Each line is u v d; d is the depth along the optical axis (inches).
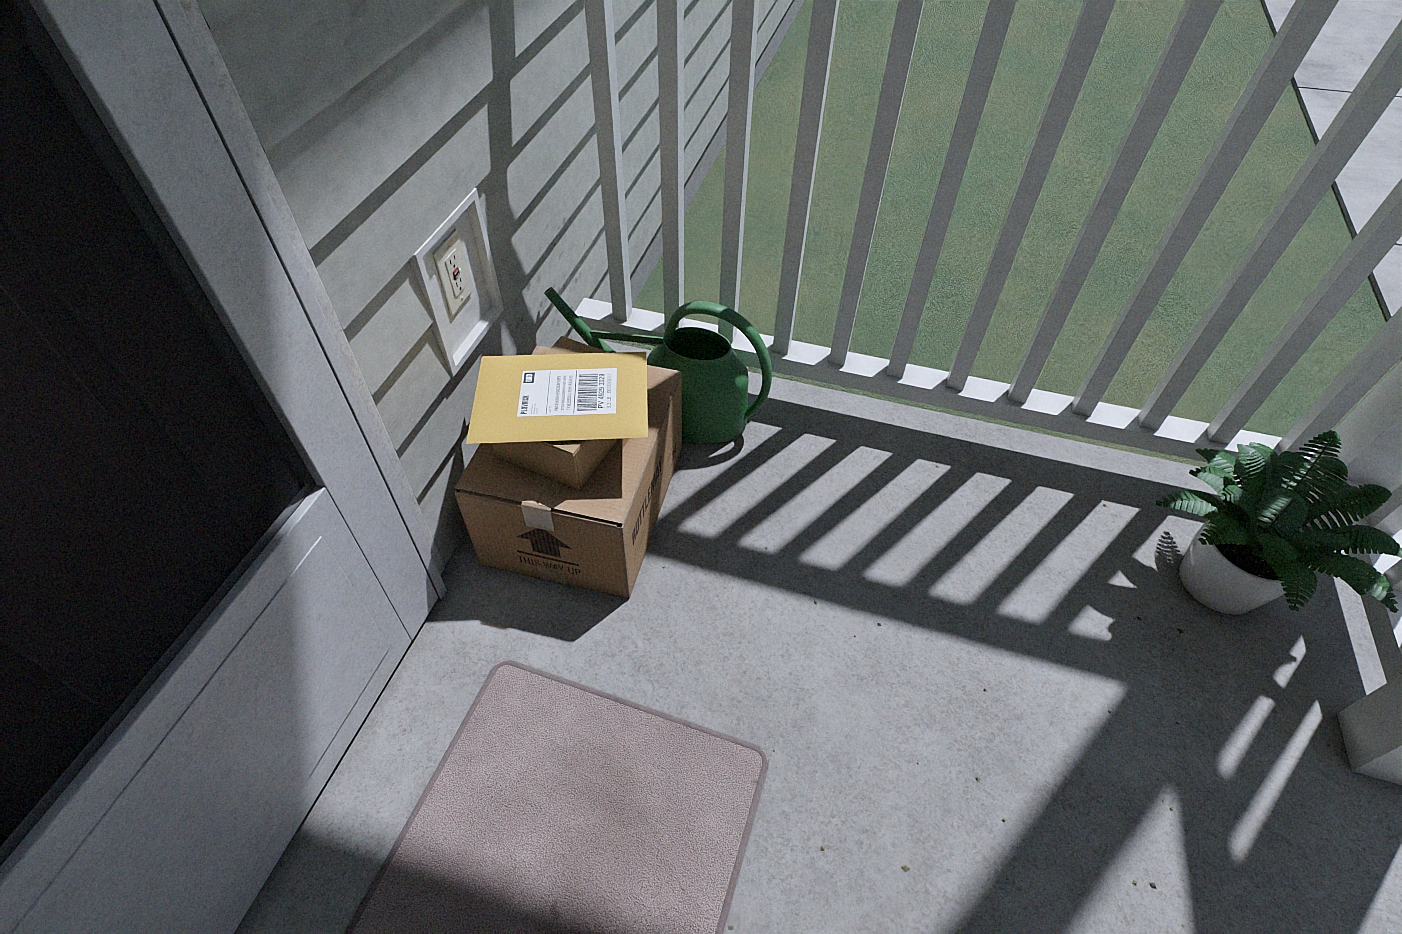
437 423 49.50
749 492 59.19
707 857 42.57
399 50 37.80
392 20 37.08
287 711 39.47
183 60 26.39
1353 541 45.67
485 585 53.74
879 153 47.85
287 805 41.45
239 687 35.67
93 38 23.46
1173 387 53.71
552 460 47.01
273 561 35.94
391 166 39.14
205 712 34.02
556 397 47.59
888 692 48.90
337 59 34.28
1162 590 53.90
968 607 52.88
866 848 43.09
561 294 64.01
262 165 31.45
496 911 40.90
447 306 47.98
